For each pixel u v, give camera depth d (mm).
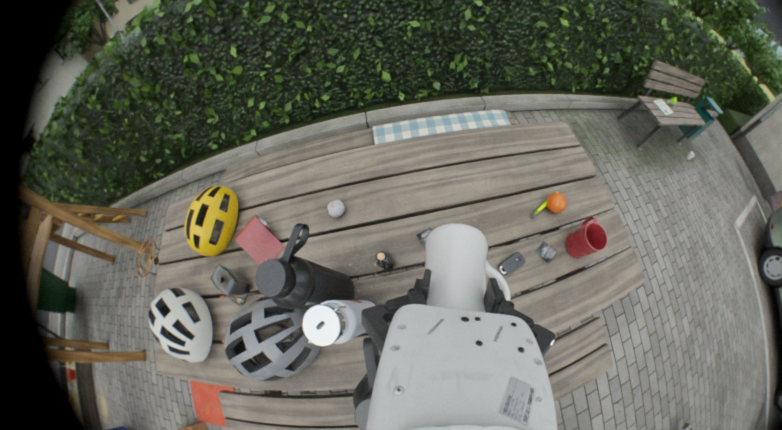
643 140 1703
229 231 540
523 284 537
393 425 62
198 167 1417
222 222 526
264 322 354
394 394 76
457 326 127
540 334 143
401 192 641
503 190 654
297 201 620
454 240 260
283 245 560
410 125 1097
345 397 616
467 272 232
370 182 653
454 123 1120
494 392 78
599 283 533
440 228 279
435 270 241
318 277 331
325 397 611
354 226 607
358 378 428
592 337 713
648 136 1630
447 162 691
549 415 66
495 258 566
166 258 502
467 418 65
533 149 729
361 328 341
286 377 373
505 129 763
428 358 98
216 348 410
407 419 64
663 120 1385
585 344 703
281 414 550
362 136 1114
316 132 1557
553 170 694
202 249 469
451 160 694
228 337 329
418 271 548
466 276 228
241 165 1032
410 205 625
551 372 663
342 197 630
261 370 320
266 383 393
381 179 659
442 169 679
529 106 1825
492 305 183
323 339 251
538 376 89
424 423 62
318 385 411
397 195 637
